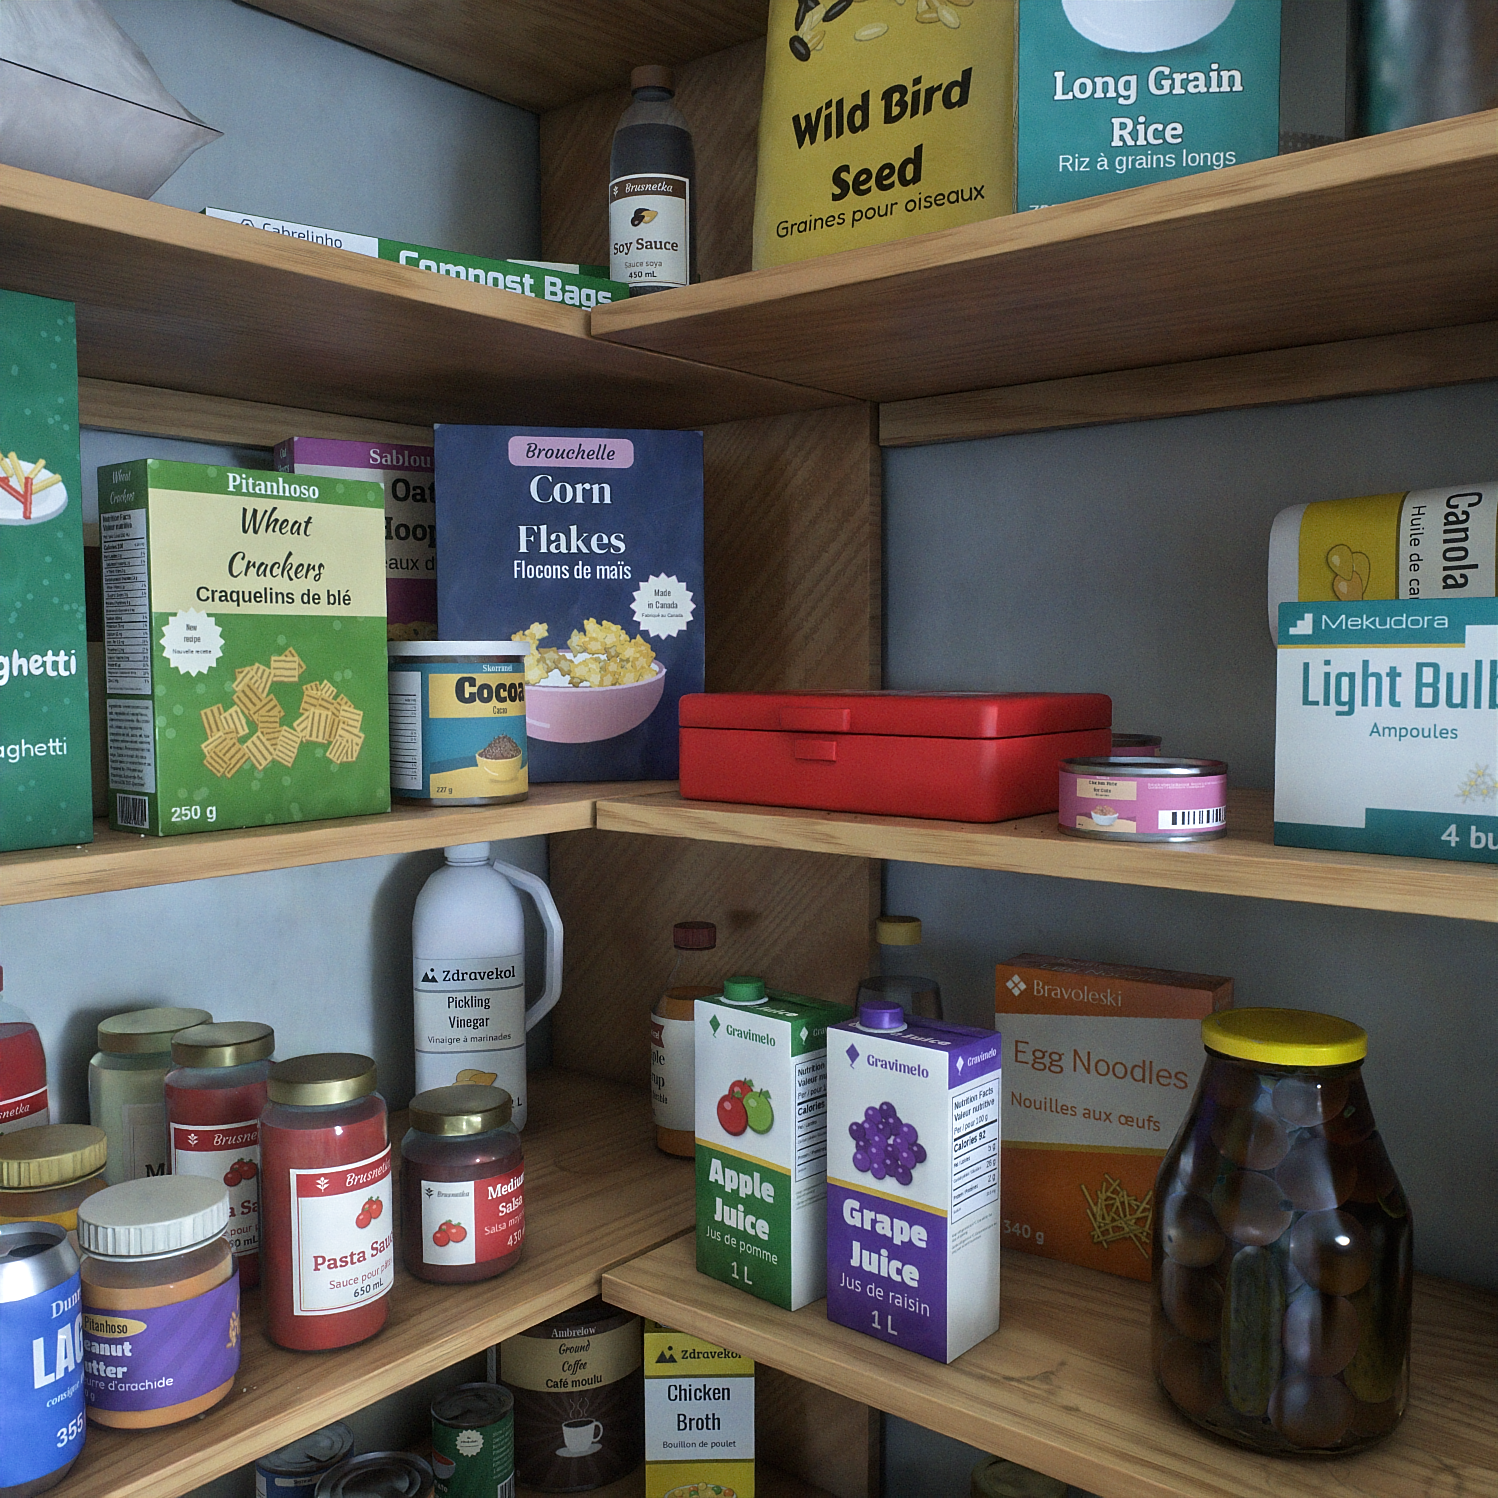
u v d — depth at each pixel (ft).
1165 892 3.561
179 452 3.775
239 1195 3.085
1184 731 3.508
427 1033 4.041
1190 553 3.474
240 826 2.653
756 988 3.124
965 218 2.903
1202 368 3.334
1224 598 3.428
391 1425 4.428
